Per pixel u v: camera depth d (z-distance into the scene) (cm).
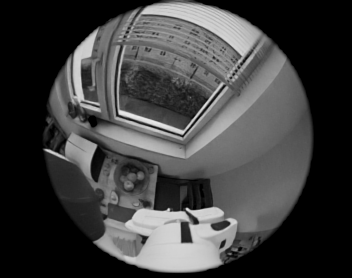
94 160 33.4
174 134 58.9
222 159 58.8
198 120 46.2
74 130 34.5
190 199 66.4
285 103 11.7
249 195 51.5
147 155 56.0
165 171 92.7
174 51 14.4
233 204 63.5
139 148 48.1
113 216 25.9
